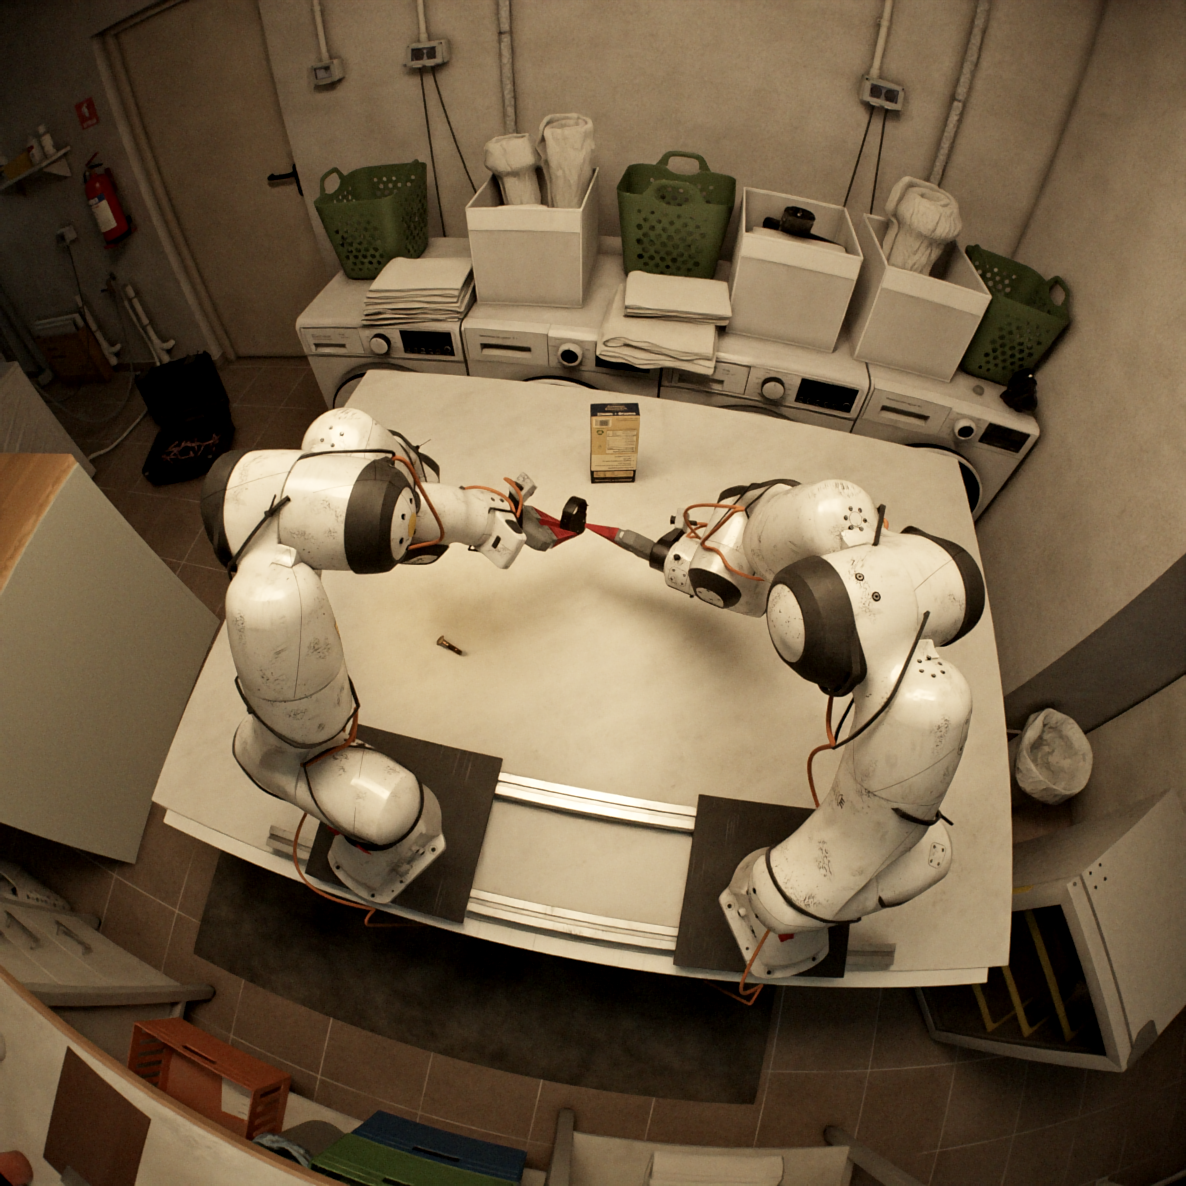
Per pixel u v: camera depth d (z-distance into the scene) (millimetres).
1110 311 1111
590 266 1720
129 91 1459
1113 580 1118
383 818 587
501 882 924
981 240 1620
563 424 1485
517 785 983
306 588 473
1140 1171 786
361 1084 1247
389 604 1204
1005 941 828
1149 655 1200
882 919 876
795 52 1269
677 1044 1351
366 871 815
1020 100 1135
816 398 1595
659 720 1083
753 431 1485
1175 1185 592
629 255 1664
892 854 487
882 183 1574
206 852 1585
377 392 1561
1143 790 1301
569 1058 1329
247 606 443
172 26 1247
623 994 1433
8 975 612
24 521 1096
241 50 1415
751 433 1481
